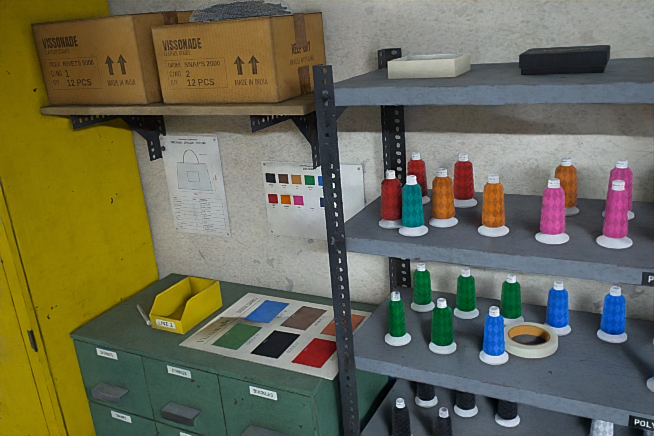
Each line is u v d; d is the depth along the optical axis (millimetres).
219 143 1679
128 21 1337
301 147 1562
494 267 1039
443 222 1165
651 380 1071
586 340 1226
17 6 1449
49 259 1583
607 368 1130
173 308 1644
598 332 1240
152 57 1394
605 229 1016
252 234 1731
